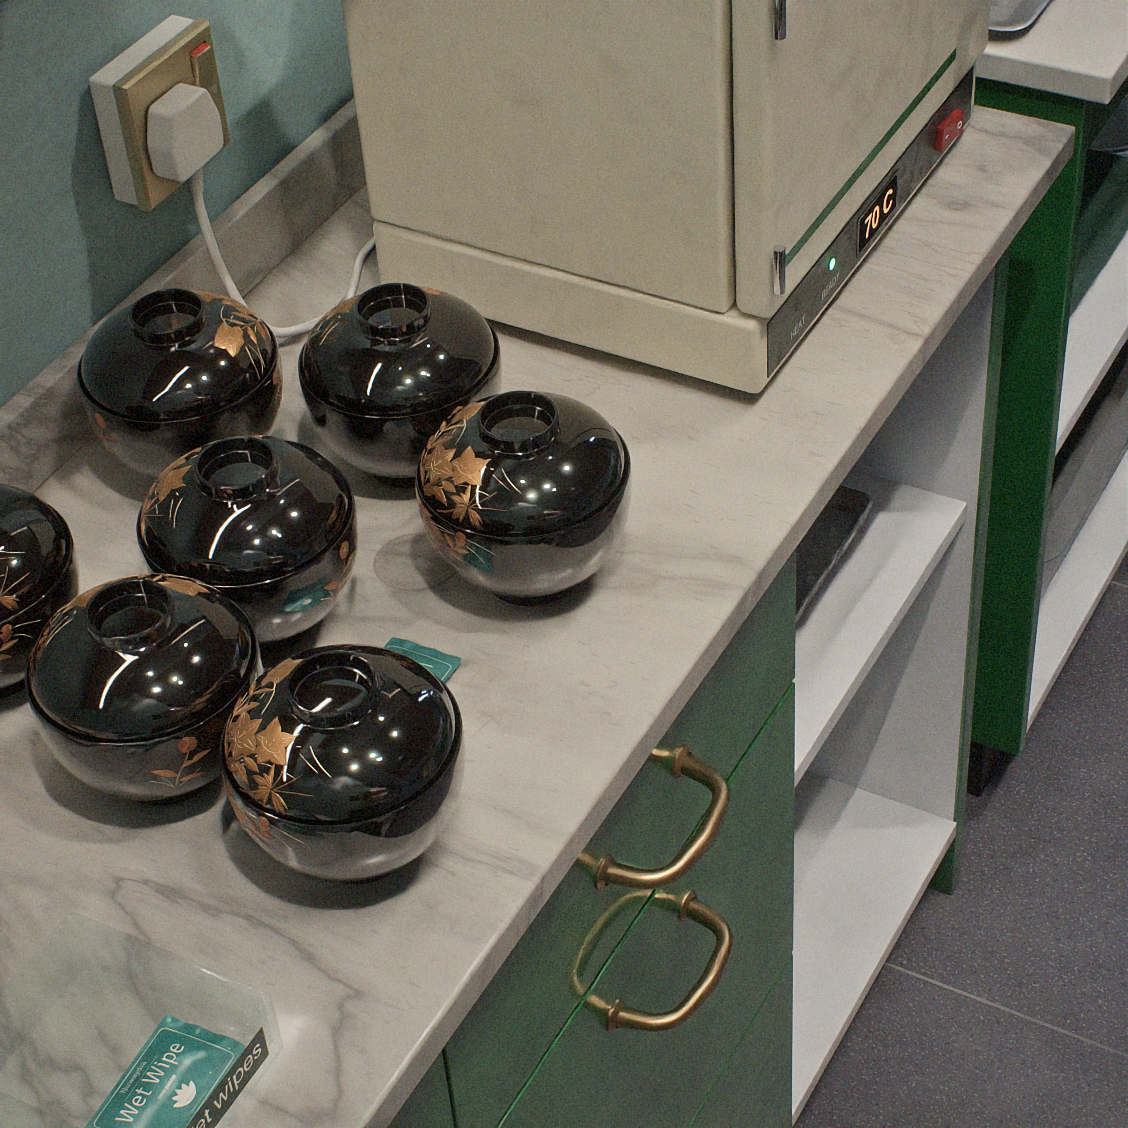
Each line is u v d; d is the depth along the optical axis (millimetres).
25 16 1330
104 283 1467
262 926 1165
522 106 1387
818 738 1737
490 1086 1262
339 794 1101
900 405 1893
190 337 1360
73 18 1367
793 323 1453
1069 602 2392
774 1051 1761
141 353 1355
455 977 1134
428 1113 1195
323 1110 1081
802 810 2202
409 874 1185
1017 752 2257
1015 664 2184
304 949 1153
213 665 1168
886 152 1493
